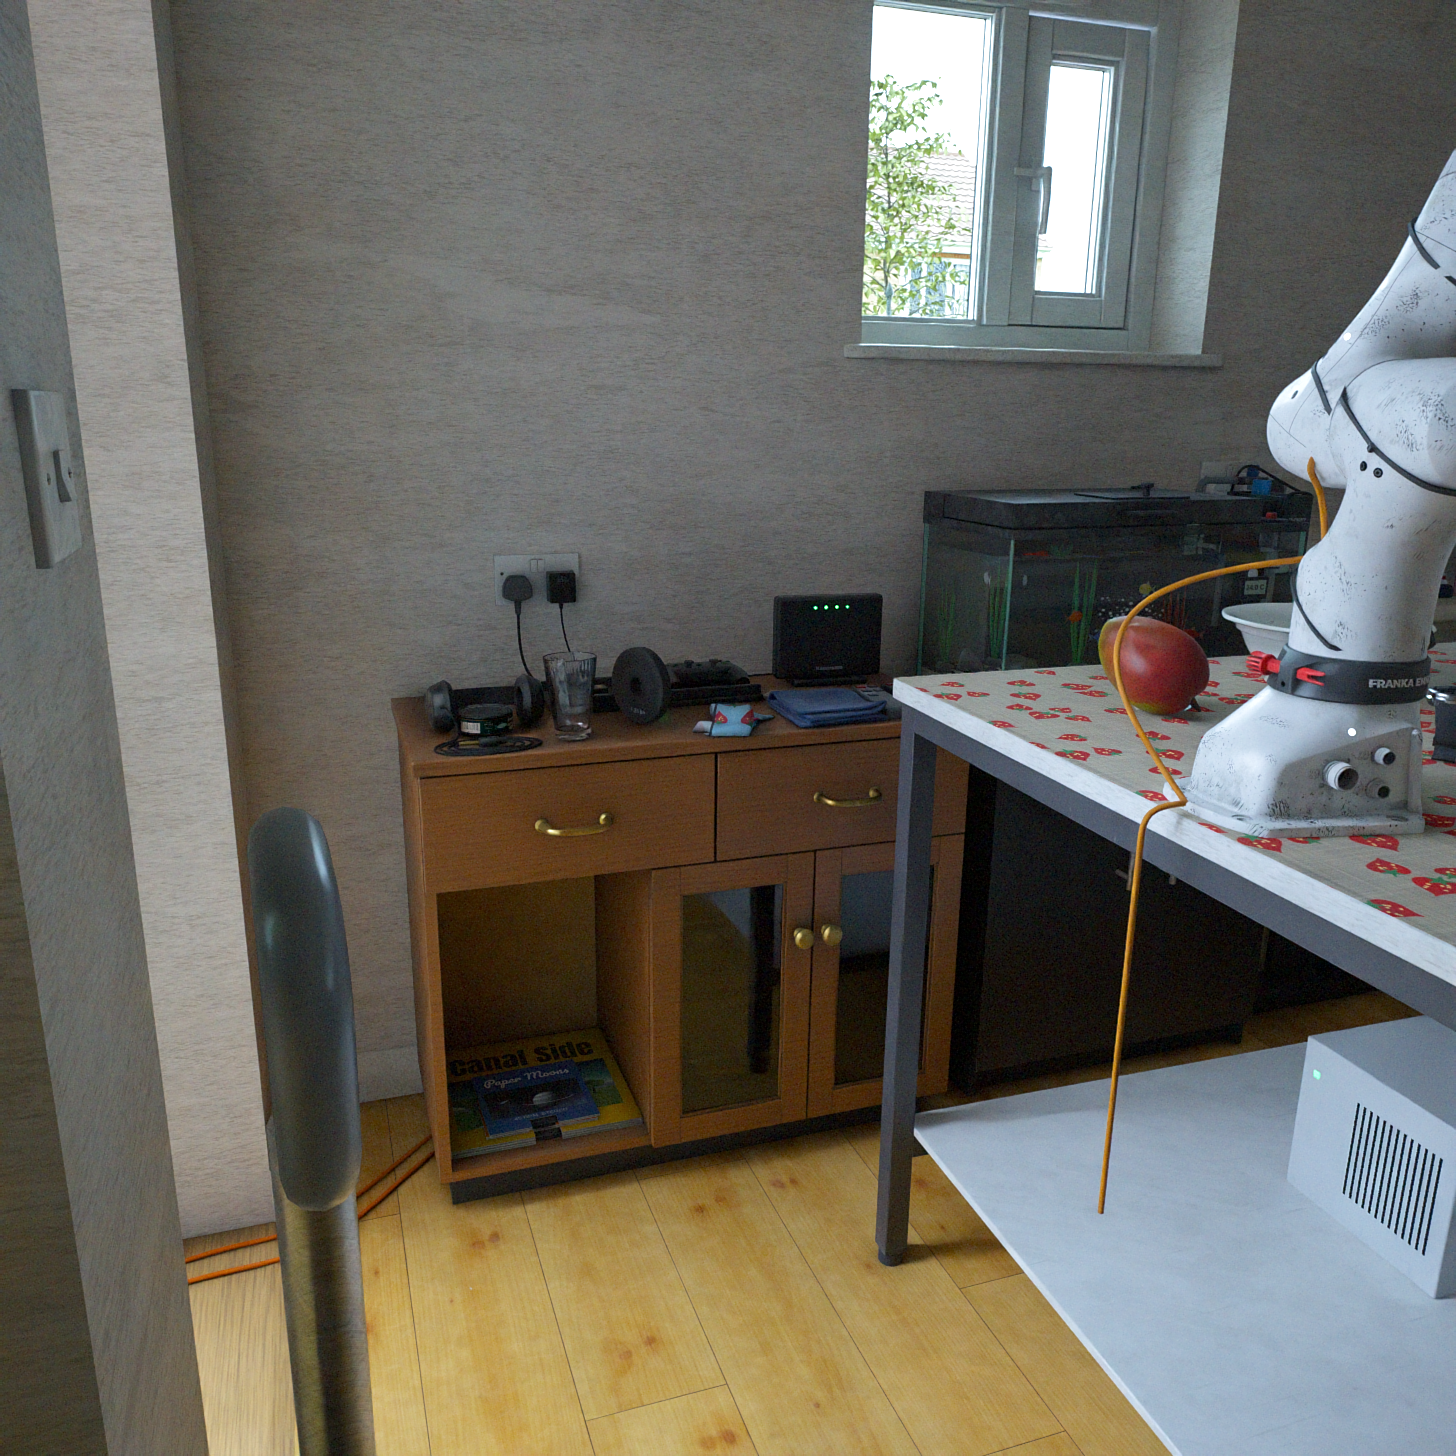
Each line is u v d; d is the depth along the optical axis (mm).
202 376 1764
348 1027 392
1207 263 2349
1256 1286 1425
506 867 1736
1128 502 1984
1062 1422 1512
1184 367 2380
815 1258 1800
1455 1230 1386
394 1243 1823
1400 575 988
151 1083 814
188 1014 1737
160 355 1516
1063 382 2301
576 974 2251
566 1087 2046
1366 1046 1540
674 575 2144
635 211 1966
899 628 2319
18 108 636
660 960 1857
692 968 1987
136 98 1440
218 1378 1561
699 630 2186
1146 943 2251
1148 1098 1814
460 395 1950
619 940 2052
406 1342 1630
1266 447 2493
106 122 1437
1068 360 2265
